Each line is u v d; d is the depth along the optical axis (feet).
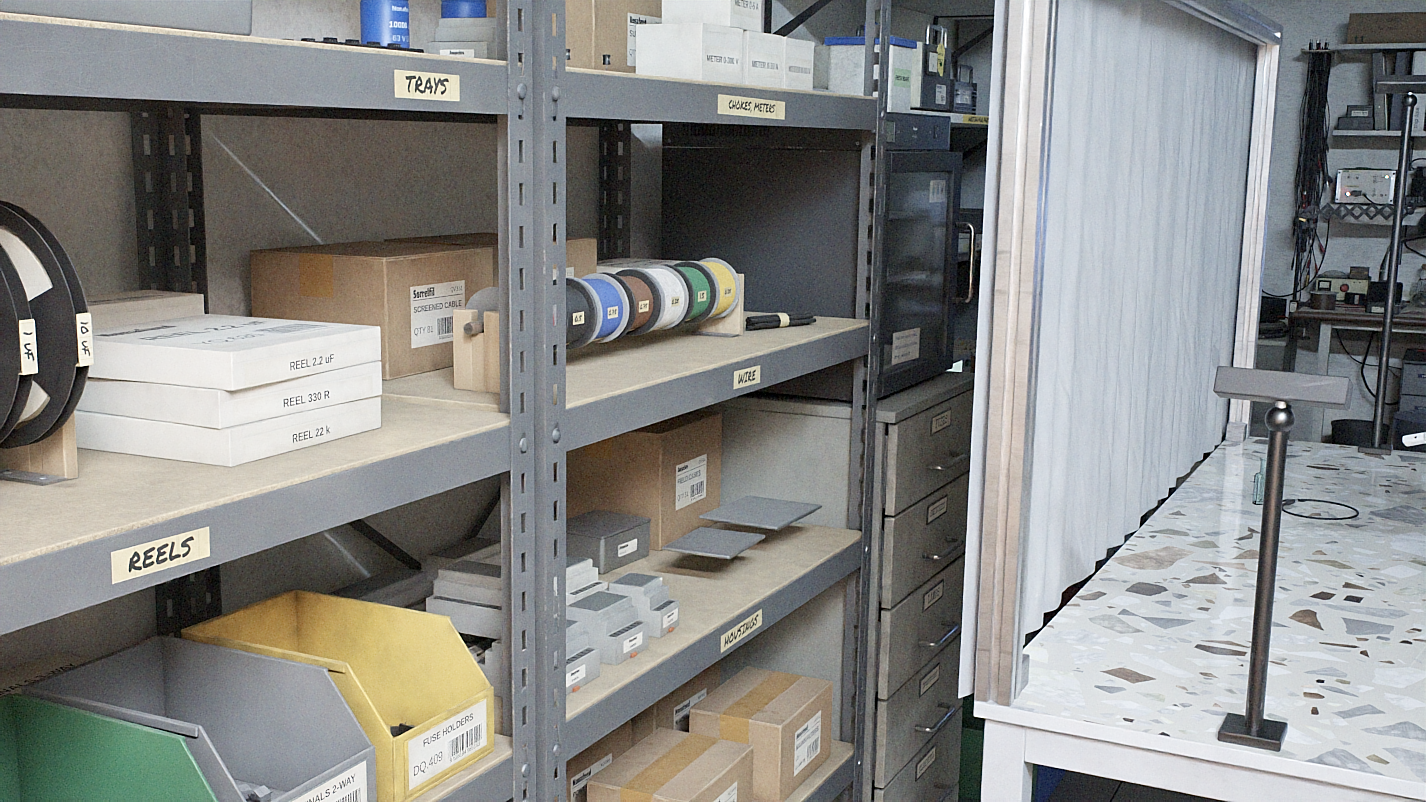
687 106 5.320
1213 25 8.629
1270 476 4.921
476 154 6.847
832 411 7.547
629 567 6.751
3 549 3.031
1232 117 9.538
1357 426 20.769
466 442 4.317
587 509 7.156
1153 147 7.432
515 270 4.443
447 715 4.450
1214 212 9.297
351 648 4.880
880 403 7.641
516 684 4.664
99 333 4.067
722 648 6.018
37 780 3.994
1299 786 4.962
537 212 4.566
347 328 4.261
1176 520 8.083
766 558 6.931
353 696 4.274
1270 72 9.962
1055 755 5.328
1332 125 21.515
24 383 3.318
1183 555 7.385
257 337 4.033
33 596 3.031
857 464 7.424
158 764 3.766
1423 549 7.564
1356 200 20.652
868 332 7.164
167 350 3.838
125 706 4.370
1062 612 6.448
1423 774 4.819
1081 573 6.919
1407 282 21.398
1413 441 6.688
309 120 5.852
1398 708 5.389
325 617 4.909
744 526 7.506
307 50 3.584
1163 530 7.866
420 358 5.372
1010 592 5.276
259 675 4.324
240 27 3.562
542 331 4.624
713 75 5.868
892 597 7.647
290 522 3.688
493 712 4.670
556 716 4.899
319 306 5.292
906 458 7.636
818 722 7.280
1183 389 9.034
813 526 7.526
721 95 5.546
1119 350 7.149
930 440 7.961
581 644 5.325
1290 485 8.973
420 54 3.977
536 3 4.456
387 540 6.431
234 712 4.389
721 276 6.355
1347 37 20.385
